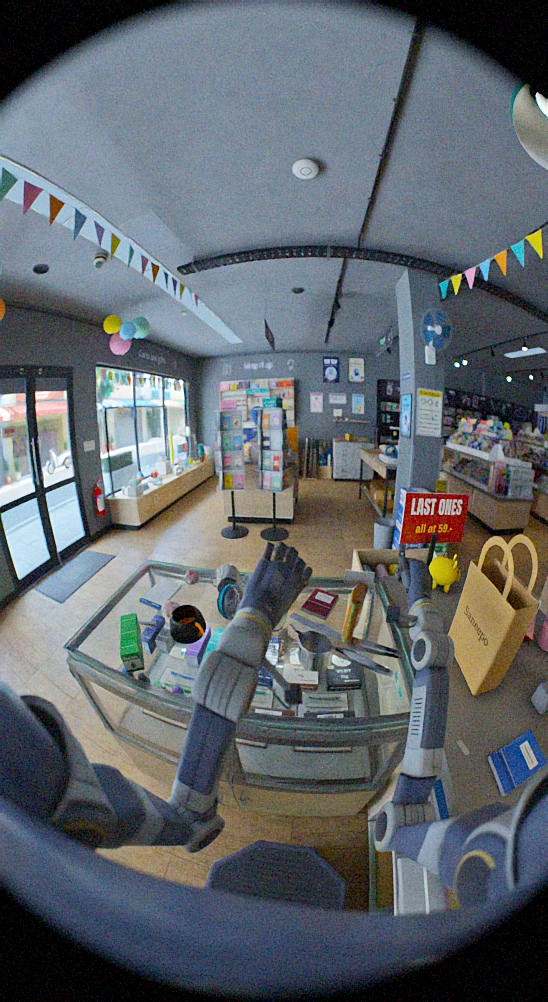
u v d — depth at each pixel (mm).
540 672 334
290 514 3784
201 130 576
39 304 1693
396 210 1181
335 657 826
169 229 1450
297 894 253
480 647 413
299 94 376
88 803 79
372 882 273
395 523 2904
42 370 2046
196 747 226
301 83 304
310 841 547
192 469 5437
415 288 2022
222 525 3856
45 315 1865
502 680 384
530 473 2672
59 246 1060
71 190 613
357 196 1141
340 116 488
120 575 2494
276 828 618
